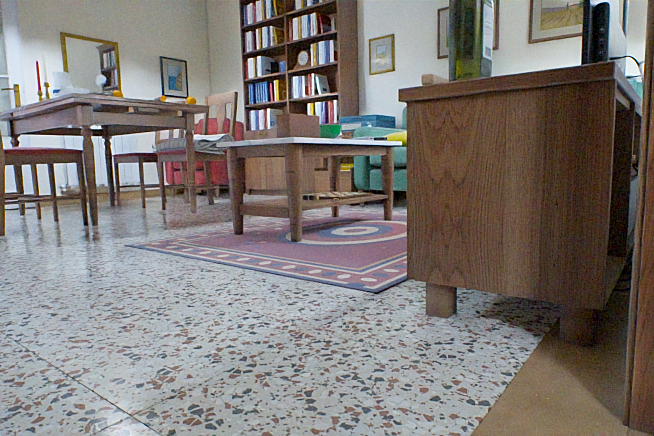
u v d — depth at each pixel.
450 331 0.909
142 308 1.101
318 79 4.247
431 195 0.950
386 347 0.839
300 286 1.265
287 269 1.448
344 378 0.723
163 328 0.963
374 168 3.322
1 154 2.324
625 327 0.905
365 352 0.819
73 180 4.297
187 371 0.759
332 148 2.102
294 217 1.922
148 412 0.635
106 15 4.541
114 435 0.582
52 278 1.419
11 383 0.728
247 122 4.861
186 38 5.287
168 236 2.208
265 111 4.680
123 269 1.522
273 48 4.515
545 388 0.675
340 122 3.933
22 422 0.615
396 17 3.951
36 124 3.028
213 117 5.635
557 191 0.800
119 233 2.344
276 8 4.459
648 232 0.533
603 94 0.740
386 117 3.840
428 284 1.000
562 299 0.815
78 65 4.338
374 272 1.383
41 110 2.776
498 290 0.886
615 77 0.728
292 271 1.420
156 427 0.598
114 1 4.596
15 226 2.728
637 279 0.549
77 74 4.337
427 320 0.975
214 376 0.741
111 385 0.716
